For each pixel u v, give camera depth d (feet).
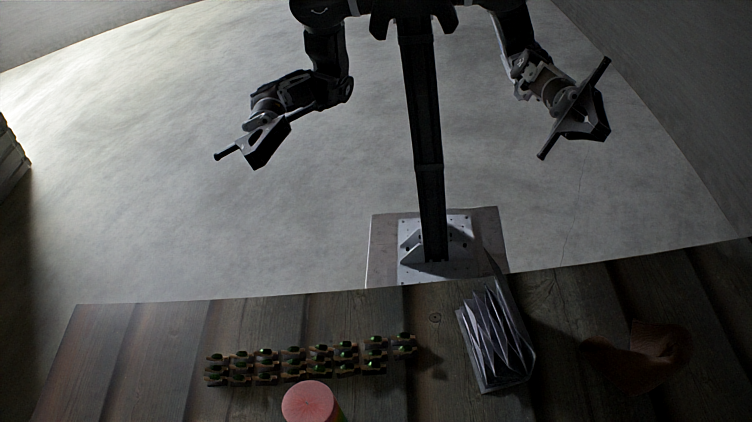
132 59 14.587
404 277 3.801
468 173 7.072
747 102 4.684
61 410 2.160
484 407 1.932
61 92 14.163
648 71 7.388
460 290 2.429
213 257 6.616
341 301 2.504
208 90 10.977
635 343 1.959
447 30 2.424
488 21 11.487
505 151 7.329
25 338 5.914
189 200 7.736
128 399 2.195
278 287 6.017
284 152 8.294
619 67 8.672
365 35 11.822
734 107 4.968
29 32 19.059
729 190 5.338
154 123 10.252
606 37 9.013
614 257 5.437
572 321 2.161
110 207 8.048
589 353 1.926
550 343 2.100
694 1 5.383
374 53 10.849
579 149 7.089
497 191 6.679
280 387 2.169
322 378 2.173
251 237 6.799
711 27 5.132
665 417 1.674
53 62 18.188
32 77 17.358
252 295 5.981
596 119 1.731
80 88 13.816
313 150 8.184
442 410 1.960
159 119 10.351
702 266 2.201
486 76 9.238
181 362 2.345
